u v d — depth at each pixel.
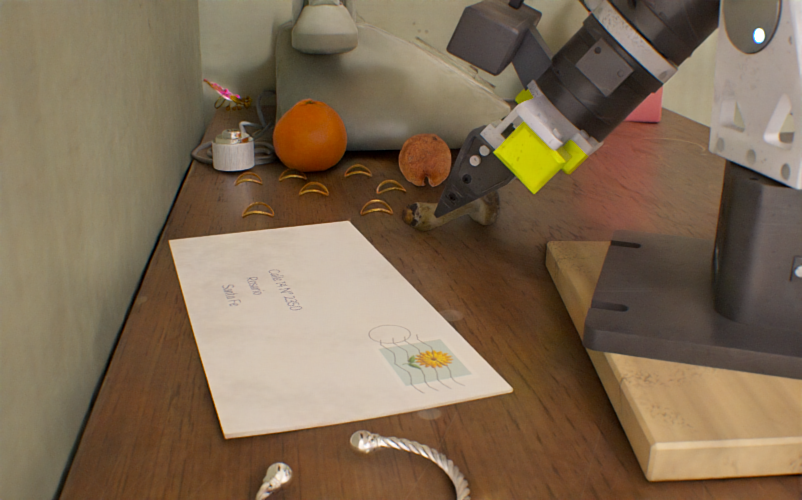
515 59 0.443
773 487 0.247
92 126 0.379
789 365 0.283
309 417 0.286
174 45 0.676
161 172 0.592
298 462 0.264
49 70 0.307
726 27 0.309
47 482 0.281
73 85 0.344
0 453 0.236
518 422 0.288
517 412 0.294
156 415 0.289
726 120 0.324
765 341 0.293
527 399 0.303
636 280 0.351
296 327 0.358
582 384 0.313
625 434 0.279
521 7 0.477
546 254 0.428
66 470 0.306
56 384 0.302
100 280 0.386
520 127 0.390
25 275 0.272
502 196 0.559
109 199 0.413
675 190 0.580
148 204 0.532
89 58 0.374
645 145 0.722
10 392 0.250
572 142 0.432
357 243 0.462
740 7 0.298
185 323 0.363
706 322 0.310
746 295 0.304
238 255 0.443
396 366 0.325
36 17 0.289
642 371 0.291
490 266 0.433
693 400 0.271
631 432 0.269
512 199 0.552
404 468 0.261
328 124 0.599
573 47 0.431
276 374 0.317
